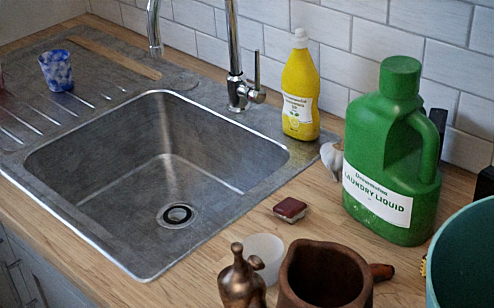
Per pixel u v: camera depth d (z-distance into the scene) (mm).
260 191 1107
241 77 1285
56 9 1750
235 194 1375
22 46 1658
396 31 1088
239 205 1079
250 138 1279
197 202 1360
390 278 928
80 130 1320
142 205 1362
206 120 1361
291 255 730
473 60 1009
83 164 1355
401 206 931
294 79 1151
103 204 1373
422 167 902
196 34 1496
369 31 1129
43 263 1233
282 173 1145
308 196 1092
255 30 1343
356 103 937
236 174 1365
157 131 1473
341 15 1156
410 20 1056
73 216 1080
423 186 913
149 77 1478
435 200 938
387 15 1086
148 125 1453
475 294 771
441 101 1090
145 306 911
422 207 926
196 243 1007
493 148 1063
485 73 1005
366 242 992
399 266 947
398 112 873
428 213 942
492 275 767
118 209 1356
